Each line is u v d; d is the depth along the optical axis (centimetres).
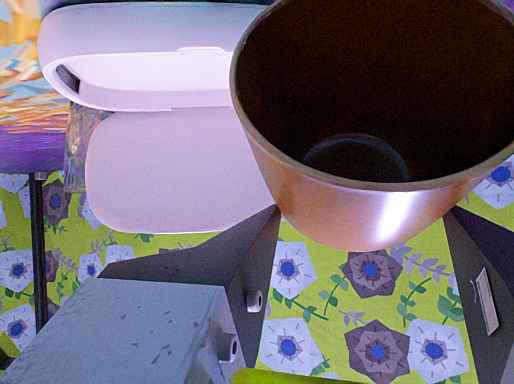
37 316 83.5
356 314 54.5
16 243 81.2
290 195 10.0
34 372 6.7
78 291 8.5
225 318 8.0
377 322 53.2
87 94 26.6
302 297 58.1
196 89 29.8
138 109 29.1
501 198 46.7
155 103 29.4
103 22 18.6
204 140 30.4
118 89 28.4
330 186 7.9
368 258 53.8
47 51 19.2
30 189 84.6
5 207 79.7
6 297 78.4
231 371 8.4
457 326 48.8
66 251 82.1
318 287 57.0
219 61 24.5
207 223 28.3
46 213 85.1
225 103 30.4
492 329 7.8
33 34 22.1
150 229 27.5
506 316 7.2
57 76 21.9
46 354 7.1
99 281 8.7
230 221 28.6
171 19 18.9
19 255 81.6
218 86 29.5
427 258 50.4
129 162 28.9
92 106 27.4
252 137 8.7
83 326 7.5
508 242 8.9
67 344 7.2
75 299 8.3
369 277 53.7
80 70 24.4
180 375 6.2
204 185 29.3
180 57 23.4
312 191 8.7
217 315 7.6
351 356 54.7
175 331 7.1
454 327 48.9
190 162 29.7
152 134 29.9
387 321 52.6
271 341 60.4
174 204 28.5
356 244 11.7
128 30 18.6
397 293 52.0
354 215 9.2
